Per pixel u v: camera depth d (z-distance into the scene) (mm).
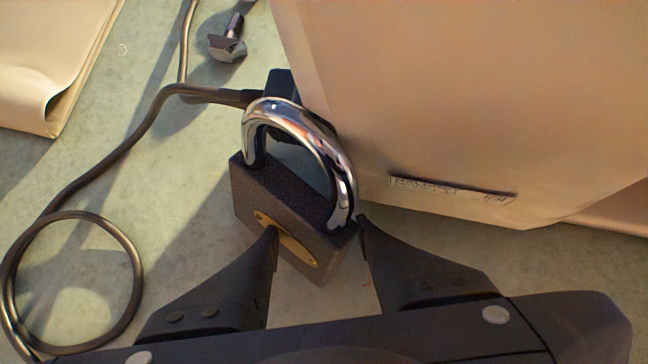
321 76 95
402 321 90
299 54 93
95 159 242
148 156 239
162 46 257
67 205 237
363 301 204
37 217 237
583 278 194
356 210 216
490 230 205
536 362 75
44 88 245
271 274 155
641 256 193
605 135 91
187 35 247
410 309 103
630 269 193
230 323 102
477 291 103
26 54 264
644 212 180
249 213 194
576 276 195
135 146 241
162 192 232
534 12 62
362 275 207
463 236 206
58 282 226
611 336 83
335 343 86
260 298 126
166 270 220
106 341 209
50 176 243
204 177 231
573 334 81
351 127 117
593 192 123
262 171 167
